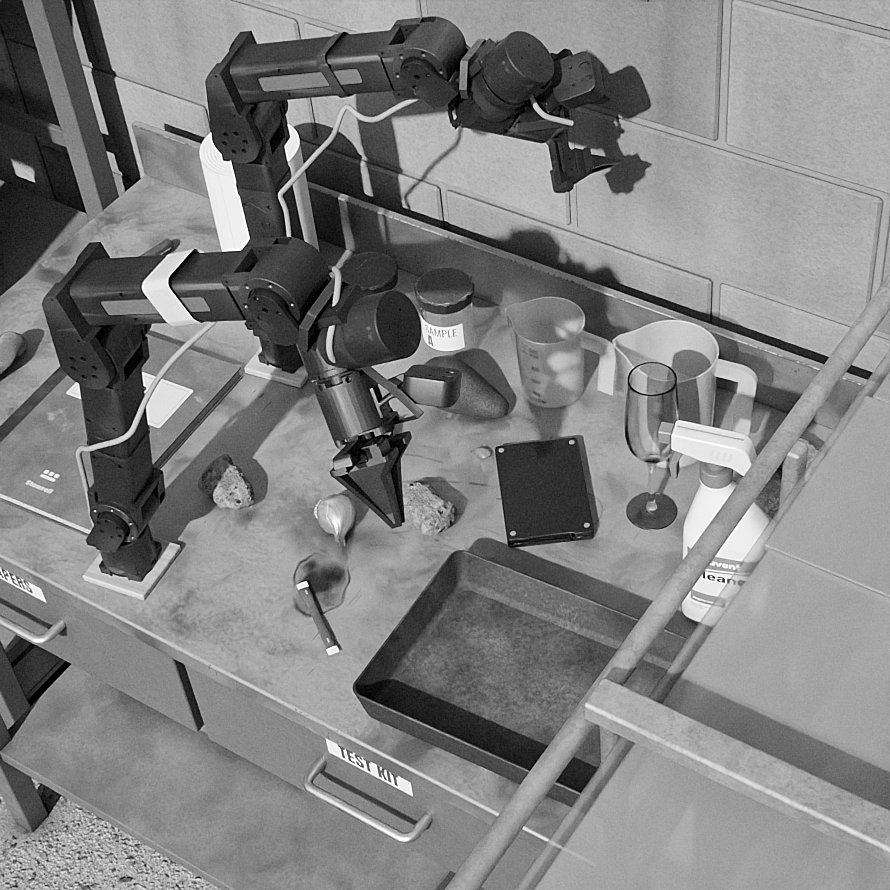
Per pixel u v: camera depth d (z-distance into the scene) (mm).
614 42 1932
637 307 2090
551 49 1993
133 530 1867
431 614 1878
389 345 1496
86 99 2458
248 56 1850
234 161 1918
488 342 2194
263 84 1845
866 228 1905
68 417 2133
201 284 1536
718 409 2079
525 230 2224
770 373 2036
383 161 2295
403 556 1956
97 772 2591
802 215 1945
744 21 1812
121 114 2561
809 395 1153
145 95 2496
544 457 2024
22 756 2622
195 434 2120
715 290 2111
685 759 951
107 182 2562
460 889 919
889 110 1784
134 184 2487
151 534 1948
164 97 2473
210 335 2245
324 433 2103
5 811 2821
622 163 2049
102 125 2608
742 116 1899
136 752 2611
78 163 2526
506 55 1715
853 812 913
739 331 2128
